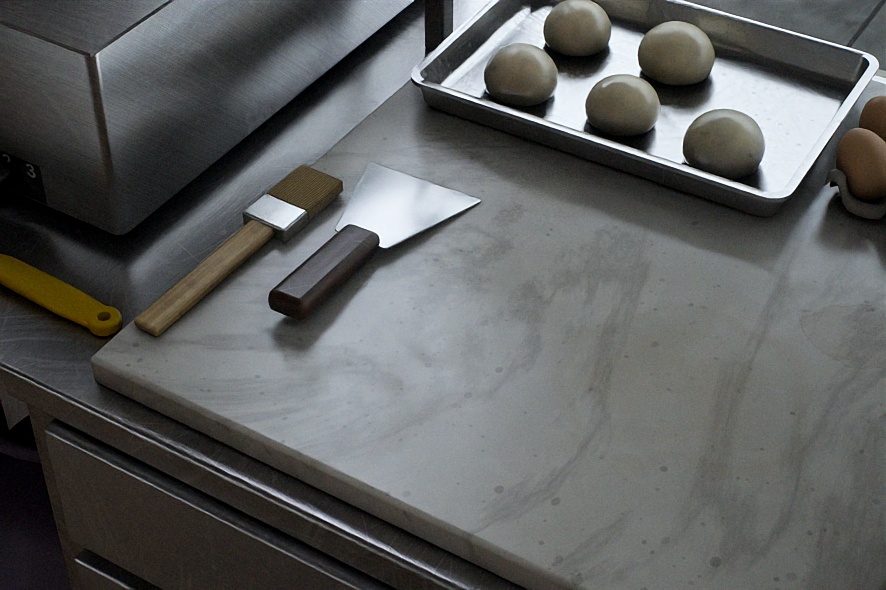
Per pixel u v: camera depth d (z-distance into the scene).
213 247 1.135
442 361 1.007
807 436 0.956
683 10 1.301
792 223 1.120
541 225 1.117
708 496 0.918
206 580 1.037
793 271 1.078
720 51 1.296
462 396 0.982
